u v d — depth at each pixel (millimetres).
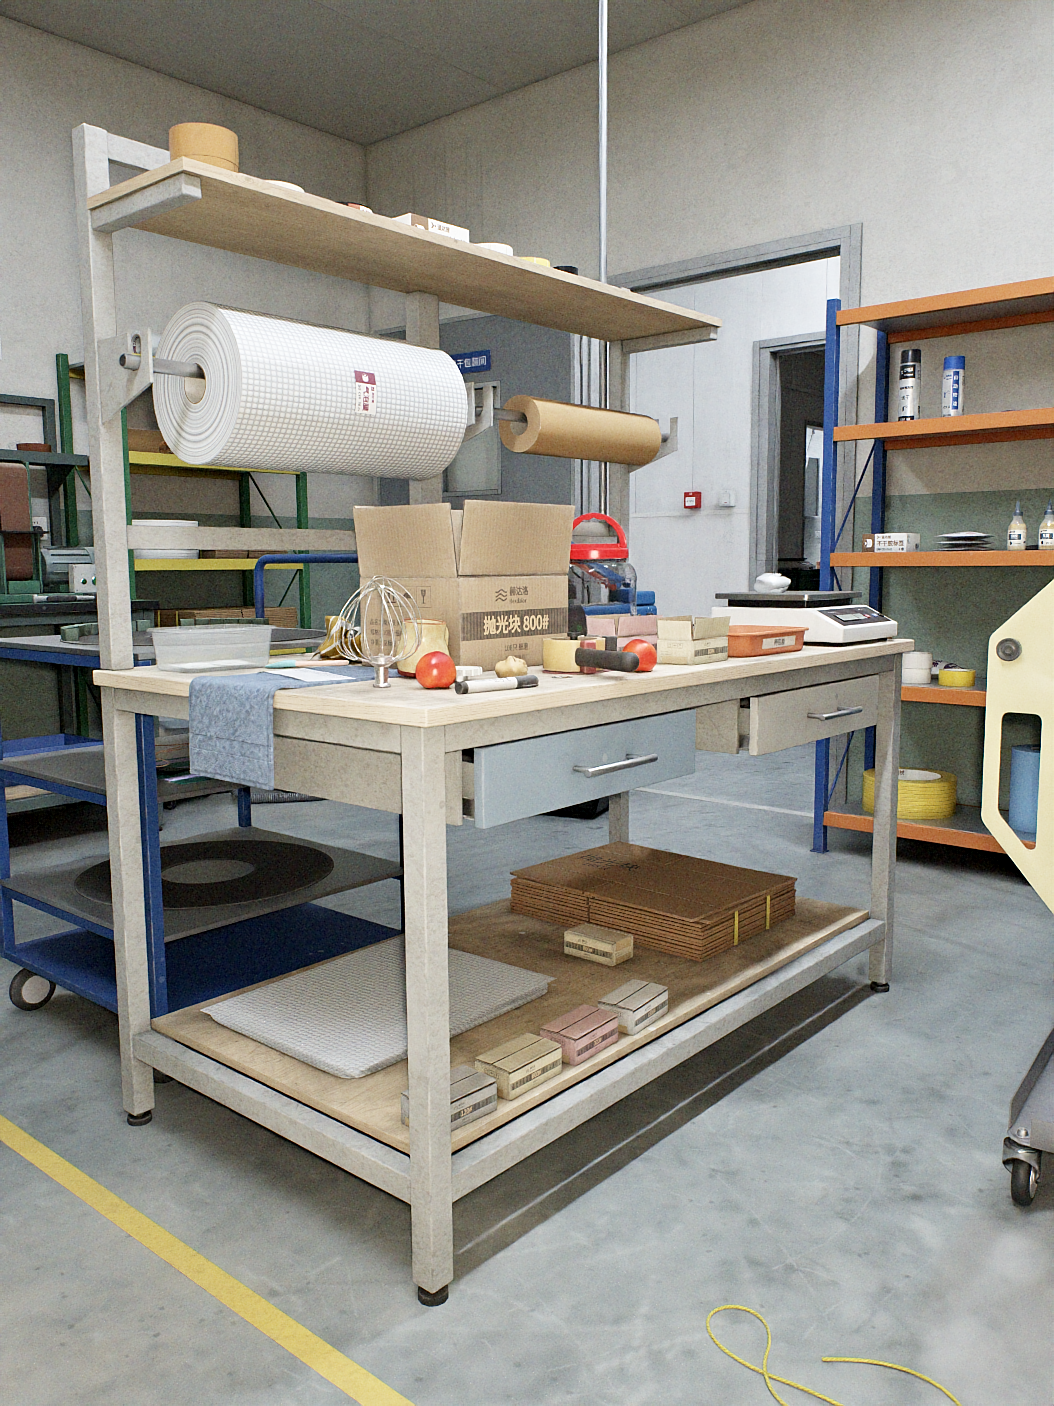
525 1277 1537
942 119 3690
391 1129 1570
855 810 3769
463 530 1721
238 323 1748
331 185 5342
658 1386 1332
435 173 5188
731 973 2157
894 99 3786
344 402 1881
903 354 3536
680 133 4331
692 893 2374
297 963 2355
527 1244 1611
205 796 4749
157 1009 2045
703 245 4313
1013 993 2532
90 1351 1398
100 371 1795
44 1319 1458
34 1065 2201
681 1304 1479
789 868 3577
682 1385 1333
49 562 3930
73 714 4567
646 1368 1362
